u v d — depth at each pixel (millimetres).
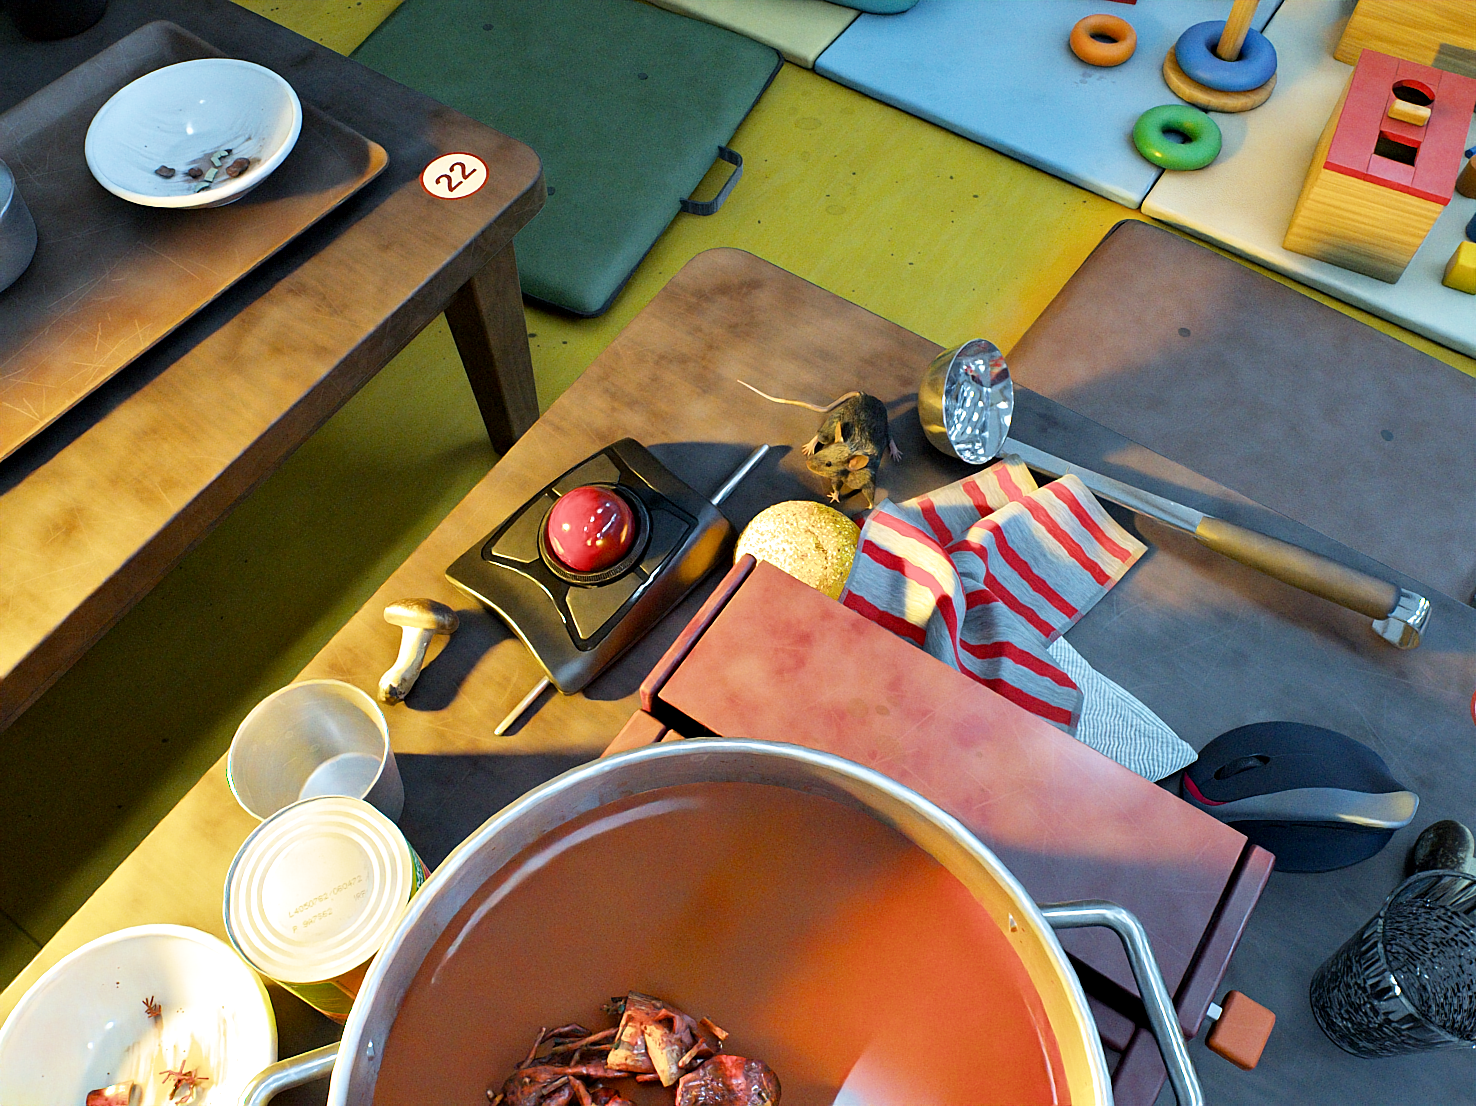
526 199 852
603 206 1243
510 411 1047
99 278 800
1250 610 674
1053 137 1325
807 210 1297
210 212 831
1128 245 1216
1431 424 1099
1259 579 684
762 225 1286
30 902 921
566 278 1196
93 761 979
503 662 659
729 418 743
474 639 666
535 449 731
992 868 430
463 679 654
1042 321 1170
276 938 484
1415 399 1113
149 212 831
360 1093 407
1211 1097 546
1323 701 645
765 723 540
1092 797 522
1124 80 1374
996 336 1206
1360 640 664
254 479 752
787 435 736
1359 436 1094
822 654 557
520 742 635
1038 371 1132
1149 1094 479
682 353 769
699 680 551
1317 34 1417
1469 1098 545
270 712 575
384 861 500
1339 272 1223
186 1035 551
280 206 833
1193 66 1332
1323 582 652
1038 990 438
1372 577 646
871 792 453
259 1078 402
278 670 1021
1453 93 1192
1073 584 678
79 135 872
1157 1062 485
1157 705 645
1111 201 1303
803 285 799
